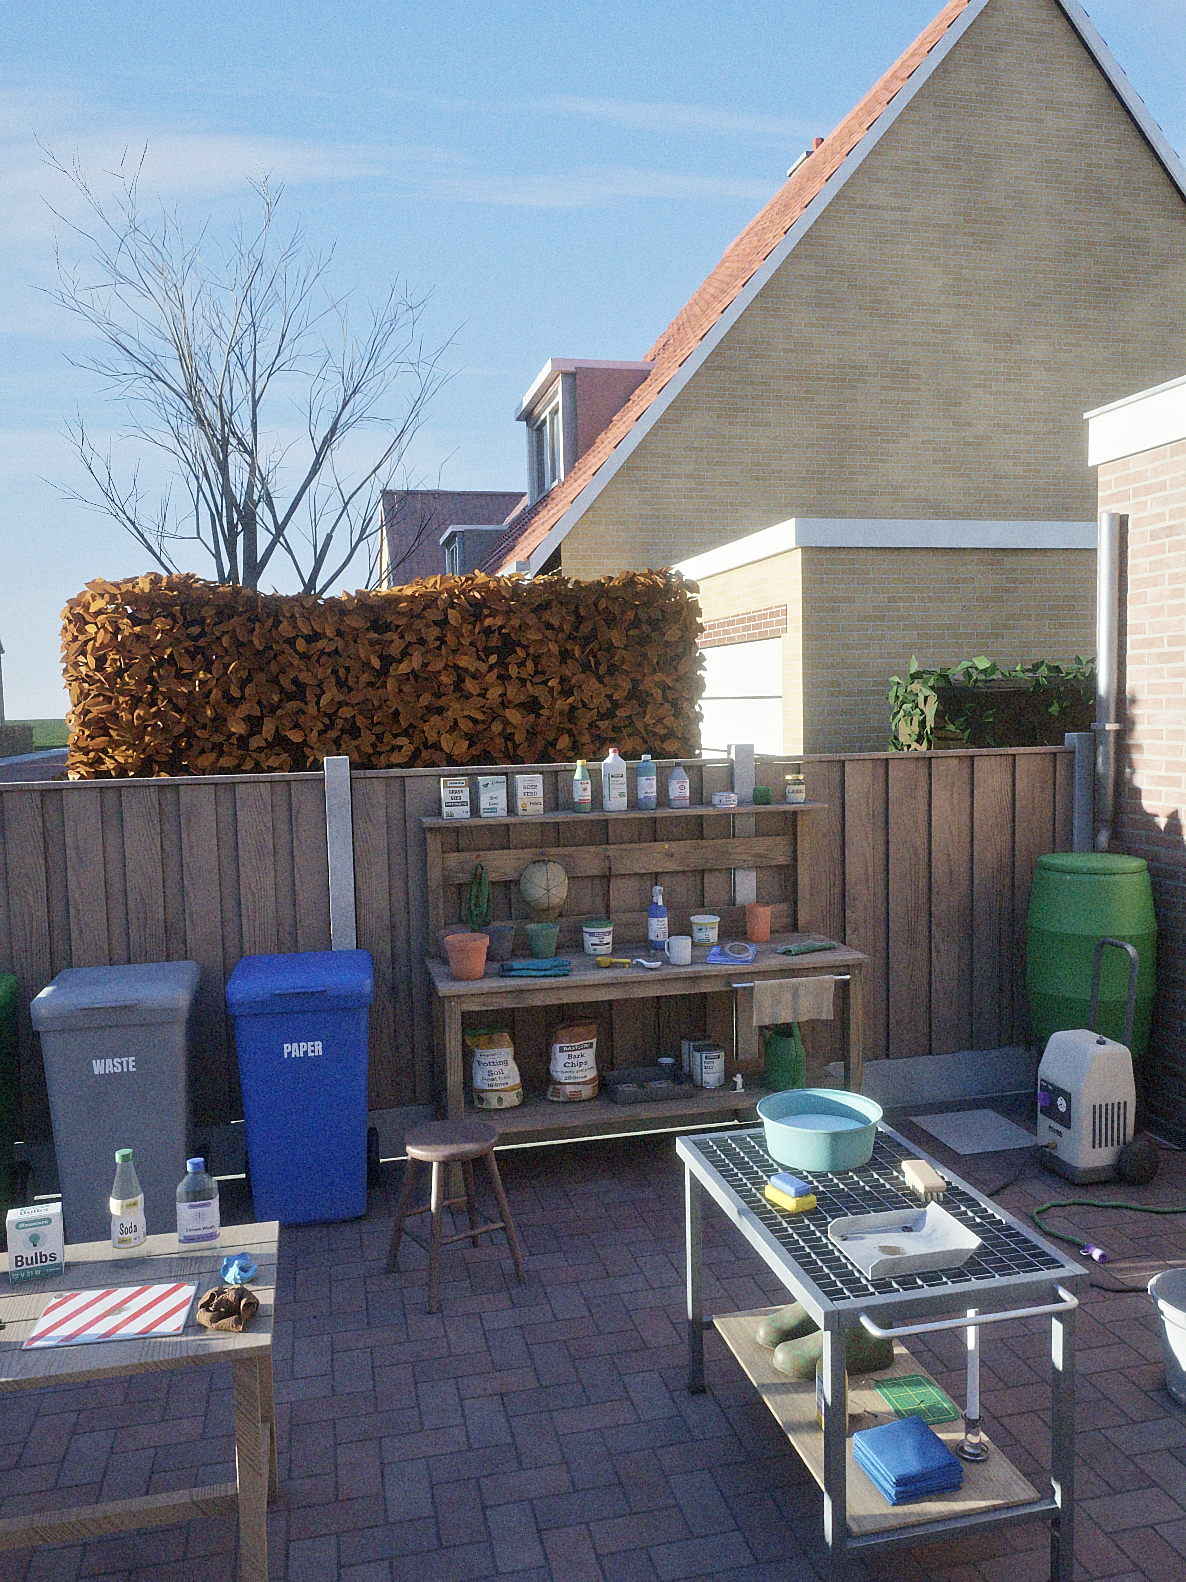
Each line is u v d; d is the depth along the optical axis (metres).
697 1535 2.525
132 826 4.354
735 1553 2.468
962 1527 2.272
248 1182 4.265
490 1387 3.087
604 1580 2.405
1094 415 5.055
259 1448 2.183
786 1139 2.802
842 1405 2.190
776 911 4.898
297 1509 2.639
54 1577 2.445
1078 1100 4.214
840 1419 2.191
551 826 4.726
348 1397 3.057
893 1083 5.135
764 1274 3.657
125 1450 2.861
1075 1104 4.225
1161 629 4.772
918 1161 2.717
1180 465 4.634
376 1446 2.852
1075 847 5.227
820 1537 2.509
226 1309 2.226
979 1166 4.450
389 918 4.590
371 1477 2.738
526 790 4.519
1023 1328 3.313
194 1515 2.396
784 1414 2.614
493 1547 2.504
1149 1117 4.918
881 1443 2.418
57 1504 2.670
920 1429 2.455
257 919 4.478
